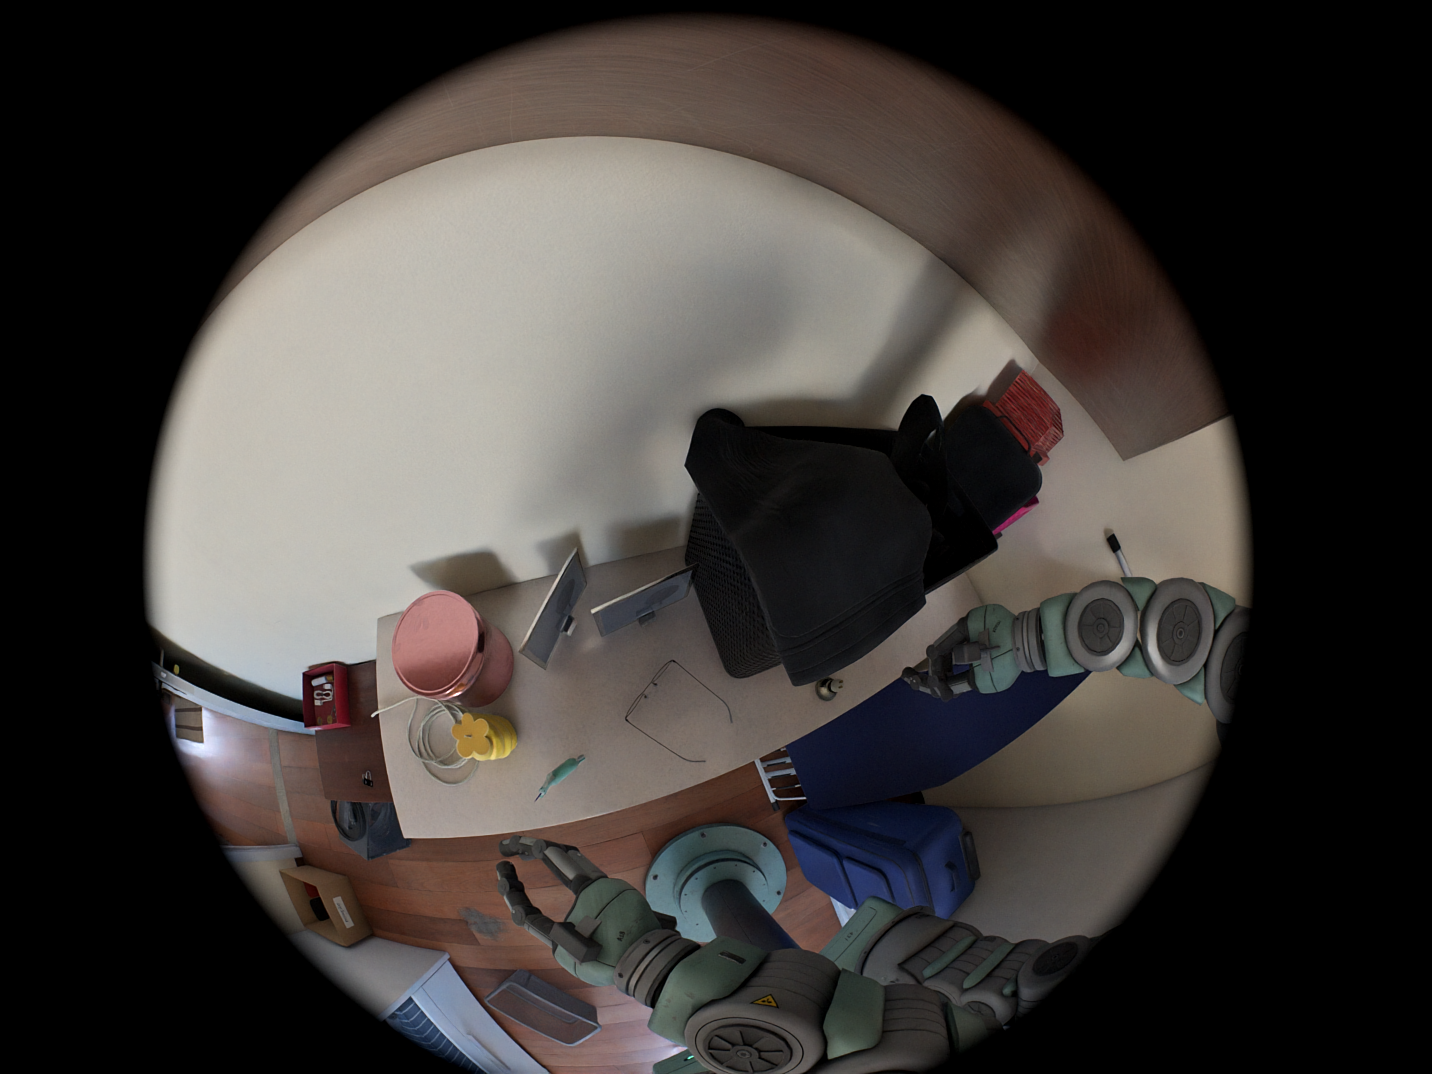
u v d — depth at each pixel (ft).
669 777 1.426
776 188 0.470
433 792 1.075
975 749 1.772
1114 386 0.269
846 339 1.045
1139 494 0.793
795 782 3.543
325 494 0.678
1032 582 1.951
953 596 2.413
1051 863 0.764
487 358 0.694
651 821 3.053
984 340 1.118
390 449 0.744
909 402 1.519
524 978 1.281
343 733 1.404
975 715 1.838
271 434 0.352
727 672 1.741
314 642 1.250
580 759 1.314
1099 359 0.249
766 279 0.759
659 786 1.394
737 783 3.453
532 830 2.688
